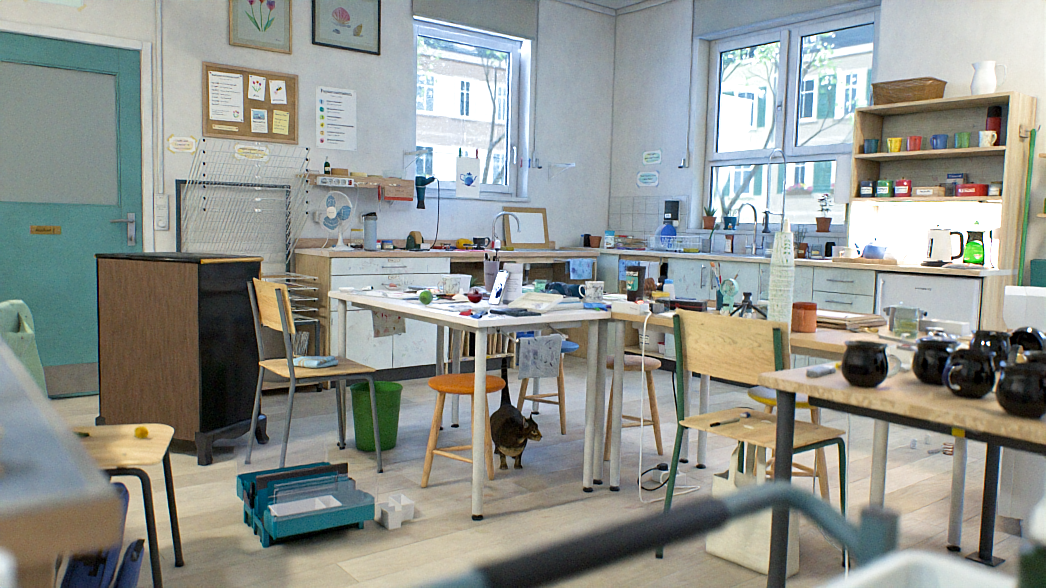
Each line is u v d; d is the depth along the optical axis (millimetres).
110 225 4673
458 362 4148
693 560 2574
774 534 1865
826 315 2891
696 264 5670
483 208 6300
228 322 3524
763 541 2474
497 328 2904
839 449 2513
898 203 4777
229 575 2380
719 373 2429
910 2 4962
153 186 4796
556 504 3060
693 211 6420
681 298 3604
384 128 5710
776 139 5887
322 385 4945
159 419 3502
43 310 4499
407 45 5769
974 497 3268
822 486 3001
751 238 5943
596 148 6992
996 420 1448
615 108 7044
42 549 477
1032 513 2818
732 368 2386
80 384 4644
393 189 5509
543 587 481
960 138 4432
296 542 2636
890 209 5097
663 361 6035
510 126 6541
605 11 6898
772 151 5512
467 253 5545
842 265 4757
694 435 4140
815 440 2382
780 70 5842
